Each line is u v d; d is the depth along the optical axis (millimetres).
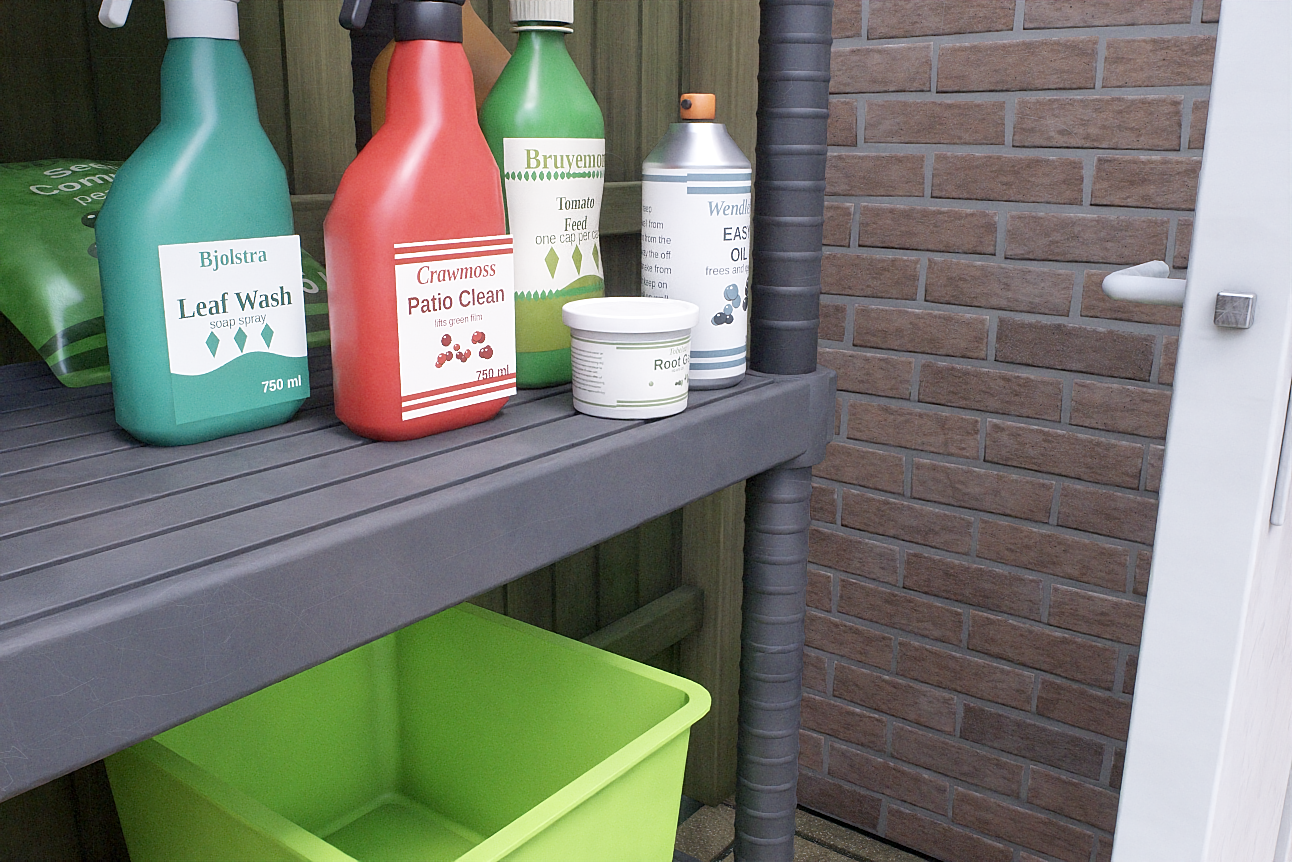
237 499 468
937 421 1659
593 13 1493
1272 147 629
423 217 537
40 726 344
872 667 1814
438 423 568
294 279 575
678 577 1874
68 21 953
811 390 720
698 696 770
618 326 586
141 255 516
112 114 992
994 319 1578
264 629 406
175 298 523
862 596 1797
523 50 649
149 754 690
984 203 1553
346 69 1191
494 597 1517
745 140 1687
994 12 1492
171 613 375
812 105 682
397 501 473
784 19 669
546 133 642
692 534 1852
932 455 1676
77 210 795
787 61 674
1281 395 655
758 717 787
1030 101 1485
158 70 1023
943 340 1626
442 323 556
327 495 474
